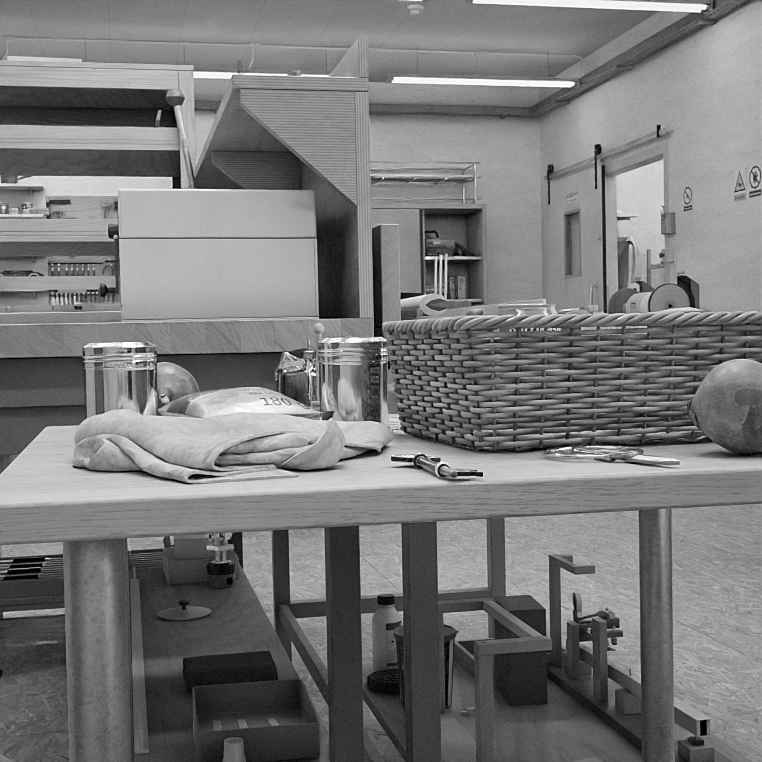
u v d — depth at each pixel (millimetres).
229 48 8946
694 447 960
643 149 8477
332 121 1473
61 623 3095
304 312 1533
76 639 768
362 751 1526
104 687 768
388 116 10262
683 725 1787
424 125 10332
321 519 744
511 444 939
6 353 1399
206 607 2585
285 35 8601
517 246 10544
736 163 7204
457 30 8564
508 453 943
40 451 1051
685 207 7867
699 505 799
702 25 7526
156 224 1490
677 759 1769
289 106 1461
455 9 8015
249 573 4282
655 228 10817
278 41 8768
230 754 1568
